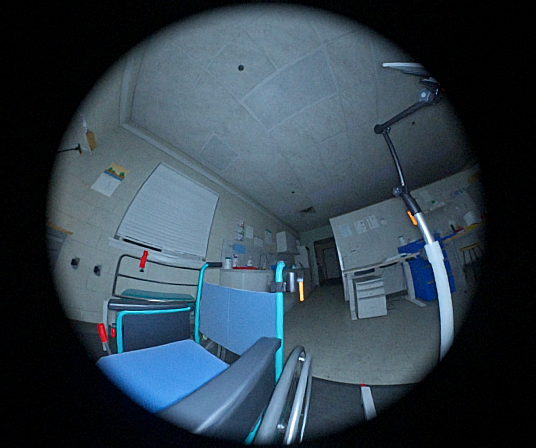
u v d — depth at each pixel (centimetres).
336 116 90.7
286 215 355.4
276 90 72.2
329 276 583.6
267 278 142.4
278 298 26.8
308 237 479.1
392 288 94.2
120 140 45.3
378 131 20.8
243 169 187.0
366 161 145.8
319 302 189.6
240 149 148.7
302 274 258.4
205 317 34.5
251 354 11.4
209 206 165.0
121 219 55.1
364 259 147.7
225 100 78.6
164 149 101.0
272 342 15.3
